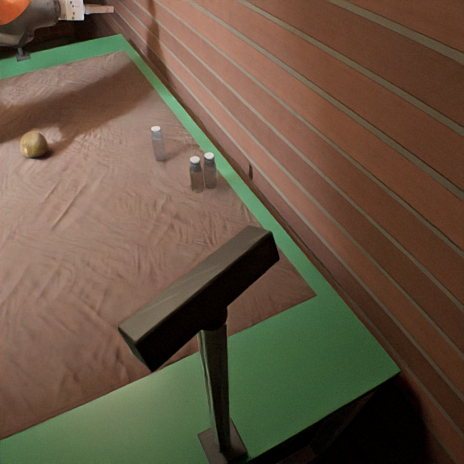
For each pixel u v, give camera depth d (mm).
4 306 760
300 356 683
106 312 749
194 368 670
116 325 729
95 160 1095
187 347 696
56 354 689
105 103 1325
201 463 567
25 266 831
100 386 648
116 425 606
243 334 713
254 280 267
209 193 991
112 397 637
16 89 1422
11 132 1209
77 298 772
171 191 998
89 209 954
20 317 742
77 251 859
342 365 670
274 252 275
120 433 597
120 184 1020
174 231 898
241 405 626
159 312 228
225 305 253
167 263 831
